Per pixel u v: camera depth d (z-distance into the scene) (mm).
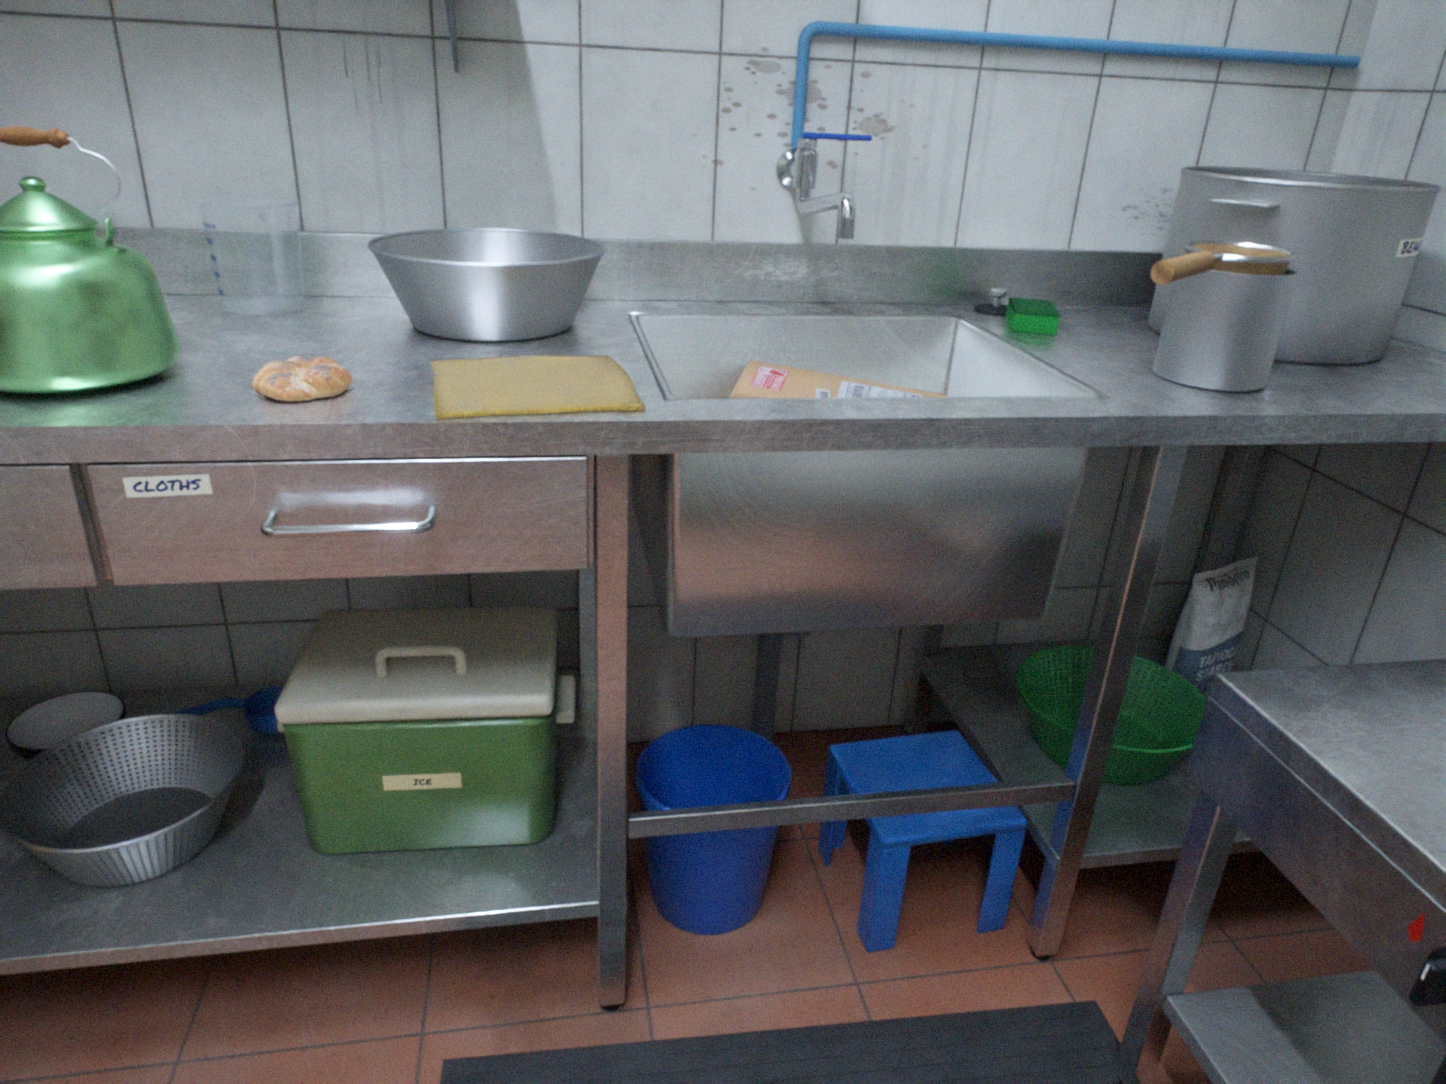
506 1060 1270
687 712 1890
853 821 1723
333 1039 1289
